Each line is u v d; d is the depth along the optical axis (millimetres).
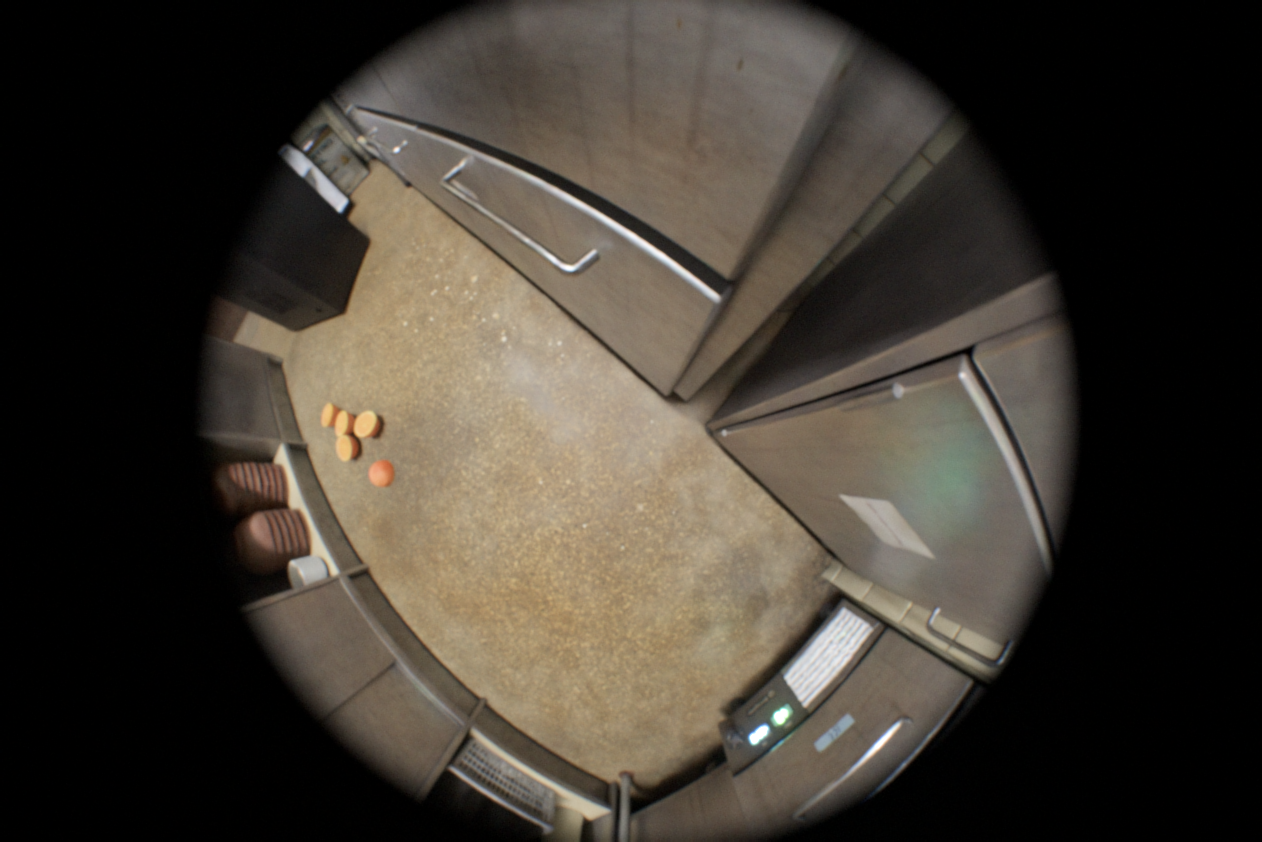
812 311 363
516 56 72
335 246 526
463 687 452
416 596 498
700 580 519
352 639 321
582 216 181
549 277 384
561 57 66
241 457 334
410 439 562
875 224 350
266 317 468
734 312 196
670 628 501
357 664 288
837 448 184
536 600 508
